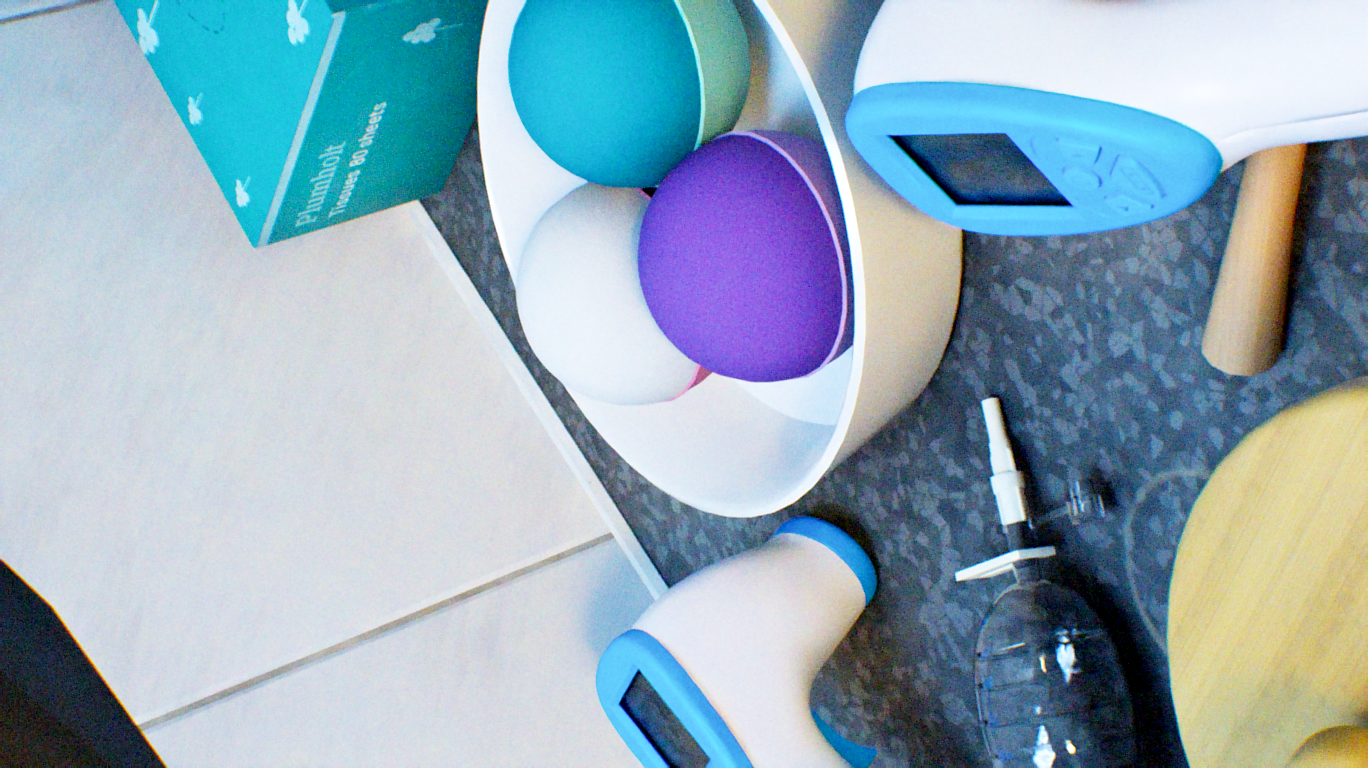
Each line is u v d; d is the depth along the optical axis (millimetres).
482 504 760
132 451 732
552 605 747
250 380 759
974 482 616
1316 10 409
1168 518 561
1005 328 587
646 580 758
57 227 769
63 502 715
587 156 604
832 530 654
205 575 716
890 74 459
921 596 649
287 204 746
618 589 758
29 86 797
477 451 771
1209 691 379
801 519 660
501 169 682
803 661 629
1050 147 440
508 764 712
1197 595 374
